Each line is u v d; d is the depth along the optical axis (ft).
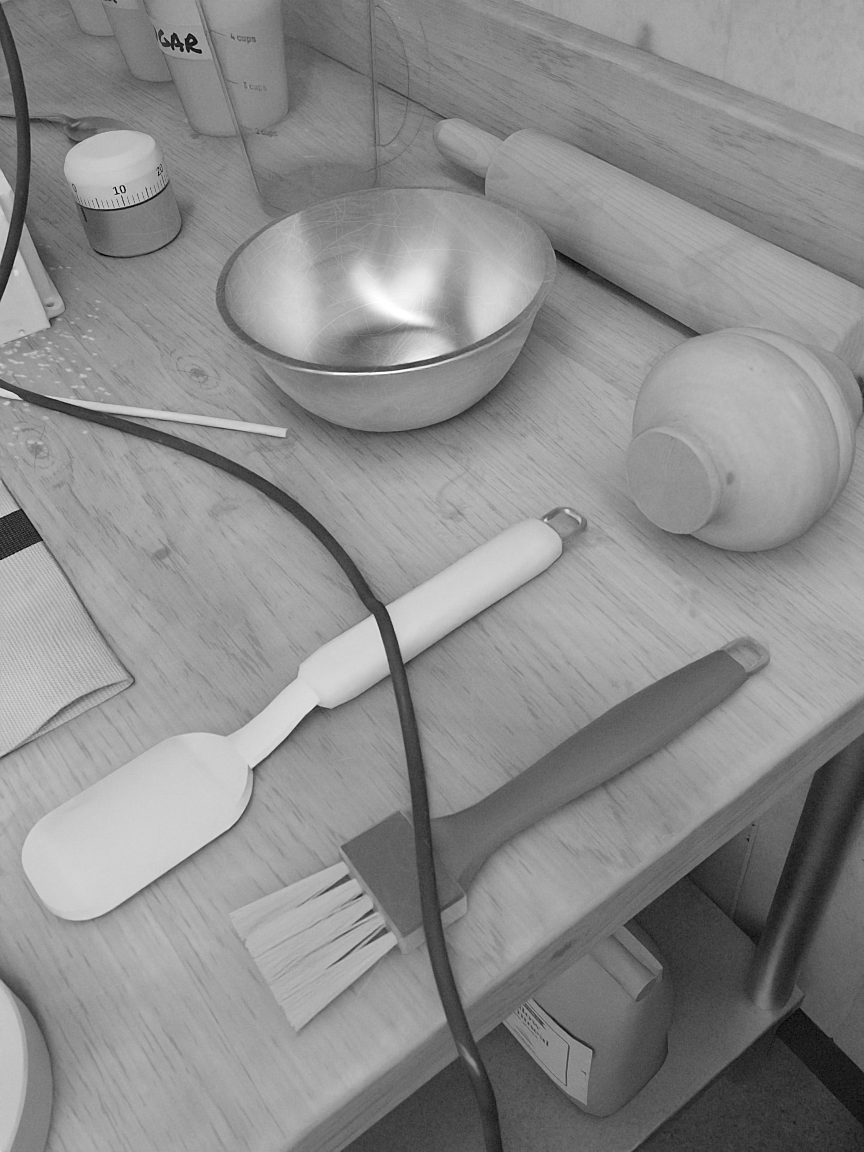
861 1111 3.581
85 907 1.239
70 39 3.158
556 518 1.638
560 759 1.311
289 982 1.140
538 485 1.691
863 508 1.597
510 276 1.878
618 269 1.935
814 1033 3.583
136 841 1.295
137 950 1.225
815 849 2.496
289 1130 1.085
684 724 1.344
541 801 1.273
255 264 1.853
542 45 2.175
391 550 1.622
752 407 1.356
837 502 1.610
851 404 1.445
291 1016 1.122
